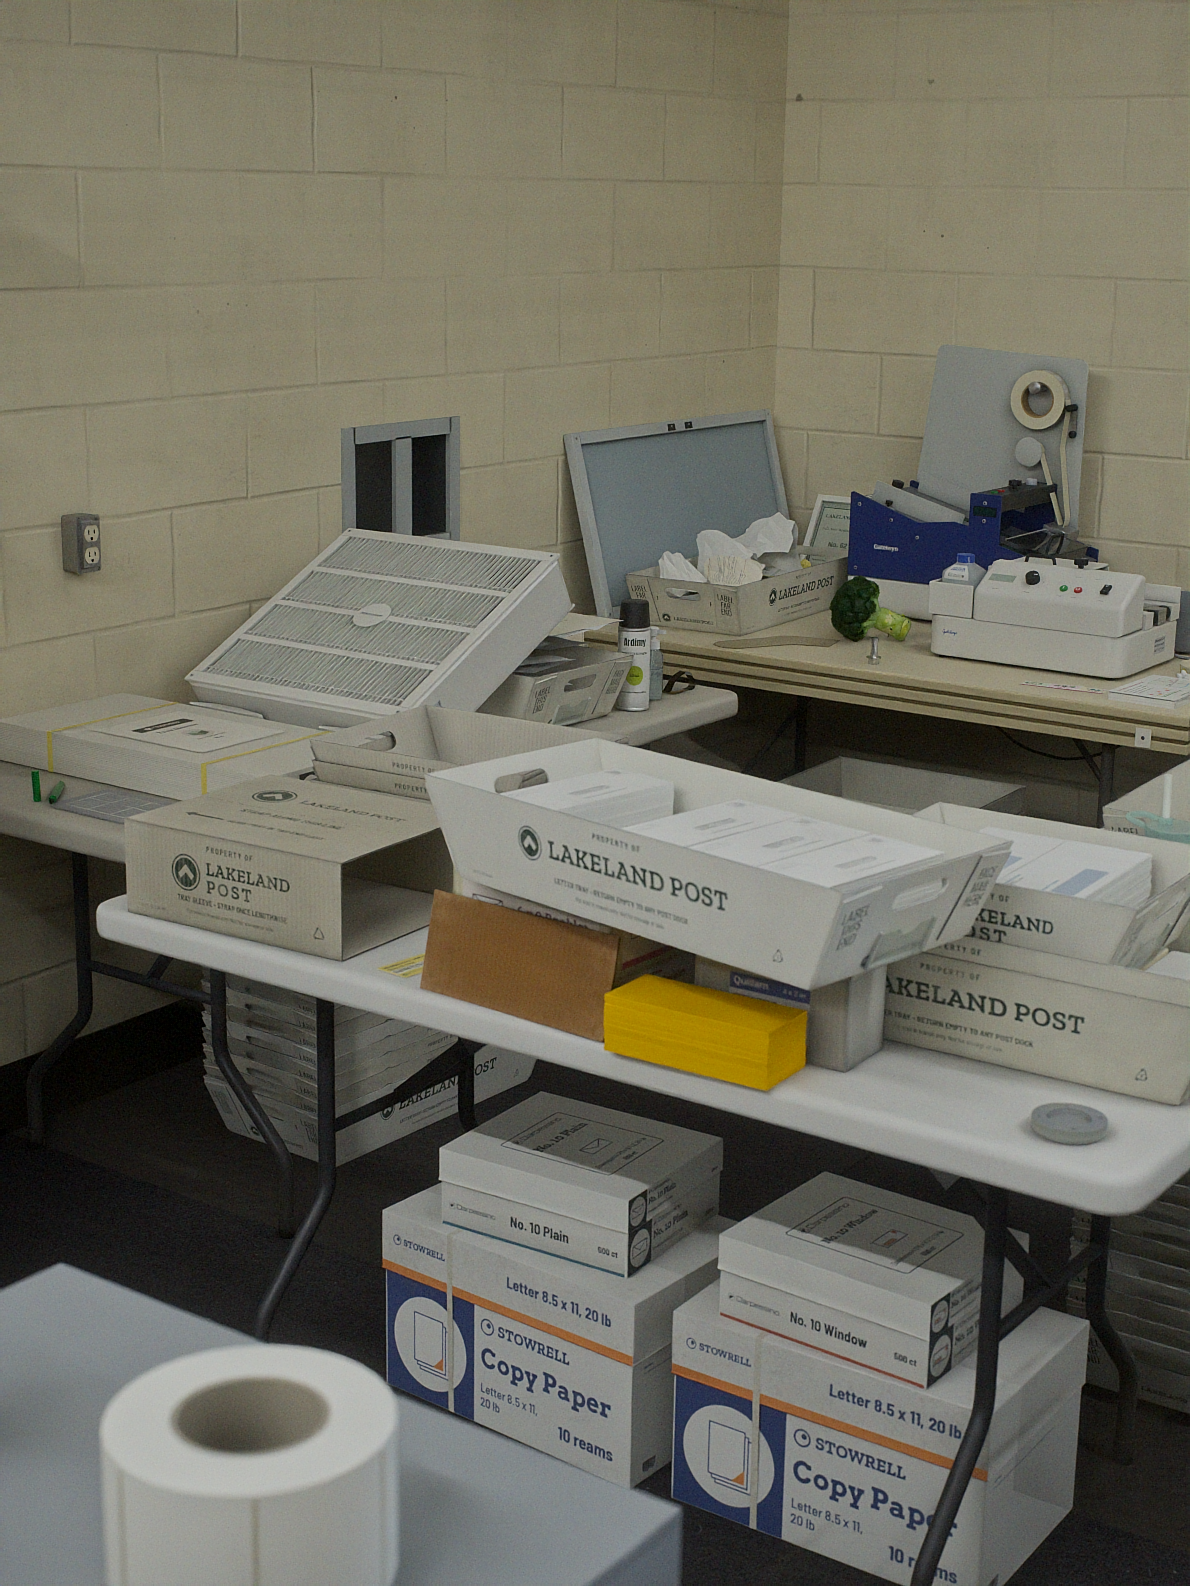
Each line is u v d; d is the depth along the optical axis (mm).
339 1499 1145
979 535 5270
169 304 4241
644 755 2905
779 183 5875
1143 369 5436
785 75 5817
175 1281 3675
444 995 2858
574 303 5249
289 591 4309
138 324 4187
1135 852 2783
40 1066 4113
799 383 5975
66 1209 3926
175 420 4299
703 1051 2607
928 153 5642
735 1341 2971
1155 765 5615
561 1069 4586
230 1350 1260
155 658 4355
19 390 3989
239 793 3266
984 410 5528
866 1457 2895
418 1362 3321
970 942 2630
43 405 4037
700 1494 3059
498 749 3556
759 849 2551
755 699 6191
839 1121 2533
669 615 5271
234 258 4356
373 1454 1162
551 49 5034
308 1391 1220
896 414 5831
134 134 4108
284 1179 3805
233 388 4409
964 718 4751
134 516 4254
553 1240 3156
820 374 5934
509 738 3544
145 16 4085
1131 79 5317
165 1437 1172
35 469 4046
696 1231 3251
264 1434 1239
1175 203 5314
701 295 5667
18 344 3971
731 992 2689
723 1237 2973
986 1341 2726
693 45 5469
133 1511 1145
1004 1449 2827
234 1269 3718
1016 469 5511
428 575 4236
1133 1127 2489
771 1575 2921
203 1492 1123
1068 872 2695
